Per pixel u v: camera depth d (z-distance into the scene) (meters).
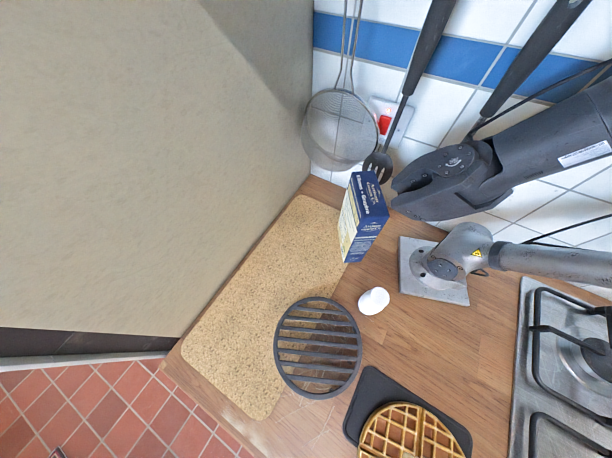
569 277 0.272
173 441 1.019
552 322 0.438
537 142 0.199
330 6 0.330
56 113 0.156
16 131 0.144
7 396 1.117
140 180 0.229
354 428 0.361
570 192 0.352
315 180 0.655
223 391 0.387
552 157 0.197
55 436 1.035
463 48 0.289
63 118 0.160
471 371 0.402
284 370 0.402
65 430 1.045
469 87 0.317
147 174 0.232
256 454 0.348
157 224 0.271
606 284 0.247
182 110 0.234
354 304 0.466
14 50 0.131
